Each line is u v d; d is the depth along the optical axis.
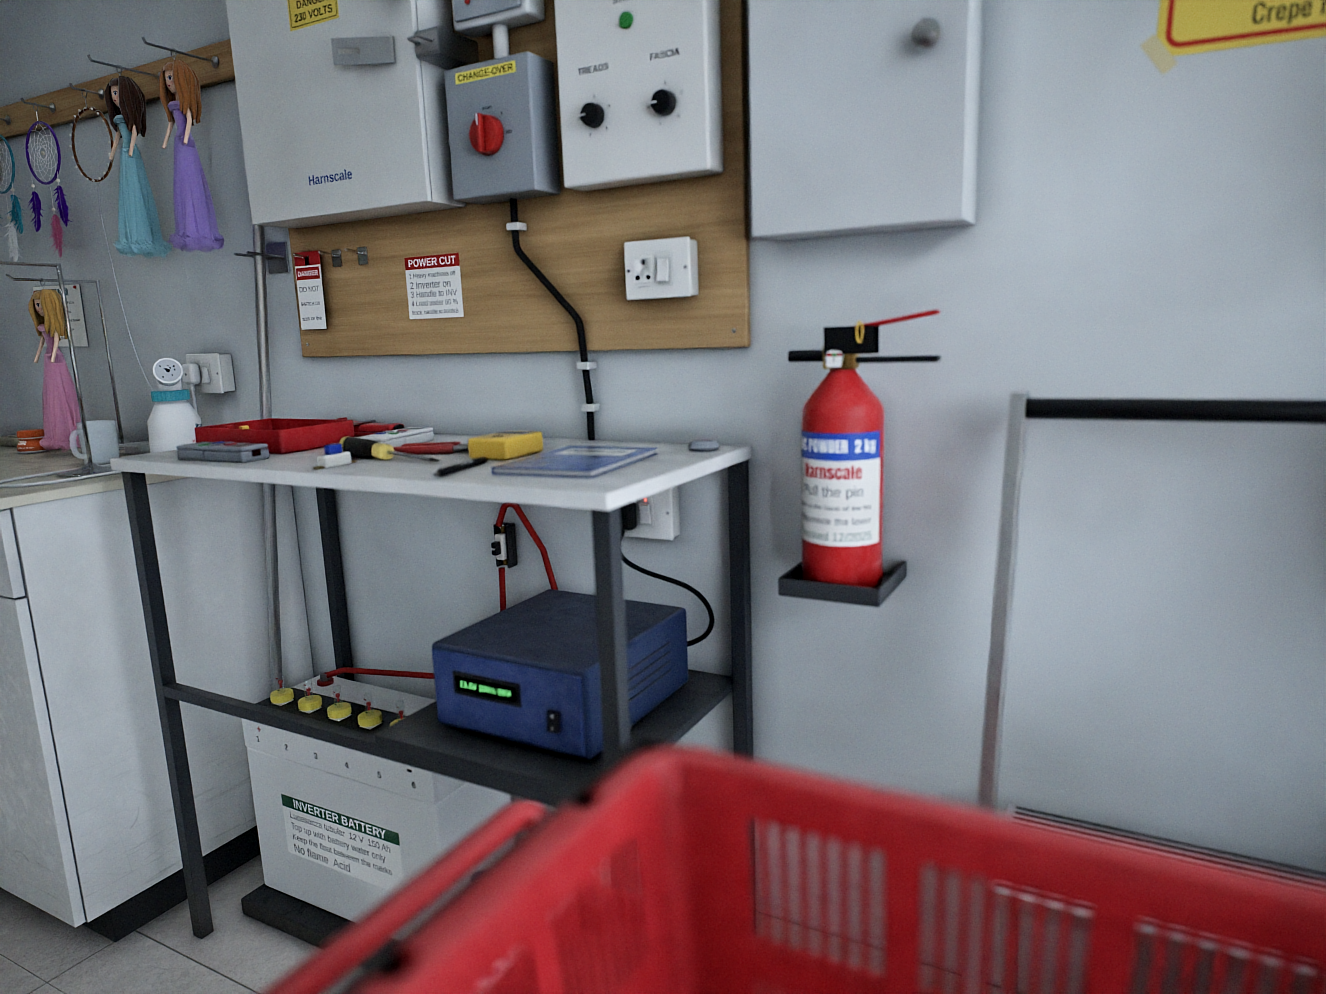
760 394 1.310
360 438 1.333
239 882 1.760
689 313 1.322
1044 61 1.054
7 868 1.619
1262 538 1.036
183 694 1.474
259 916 1.633
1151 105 1.011
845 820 0.463
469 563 1.659
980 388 1.158
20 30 2.034
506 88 1.327
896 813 0.449
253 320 1.828
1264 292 0.992
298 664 1.907
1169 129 1.007
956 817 0.439
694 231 1.294
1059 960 0.415
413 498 1.699
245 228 1.788
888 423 1.225
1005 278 1.119
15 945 1.596
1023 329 1.120
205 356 1.868
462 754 1.185
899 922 0.451
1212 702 1.094
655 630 1.270
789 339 1.273
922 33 1.002
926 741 1.285
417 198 1.415
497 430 1.567
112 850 1.575
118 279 2.028
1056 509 1.140
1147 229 1.035
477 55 1.417
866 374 1.228
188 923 1.640
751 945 0.492
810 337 1.257
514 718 1.178
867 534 1.143
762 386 1.306
